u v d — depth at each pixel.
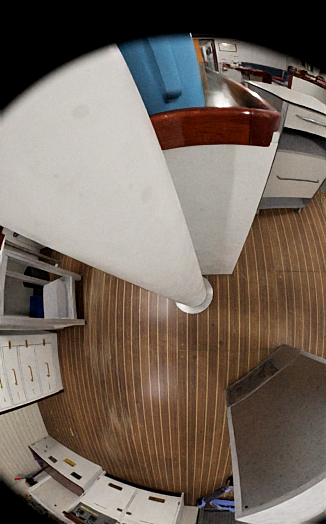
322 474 0.093
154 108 0.144
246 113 0.111
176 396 0.968
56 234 0.092
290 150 0.432
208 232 0.497
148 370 1.019
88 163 0.060
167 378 0.993
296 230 0.972
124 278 0.249
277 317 0.933
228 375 0.937
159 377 1.002
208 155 0.207
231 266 0.855
